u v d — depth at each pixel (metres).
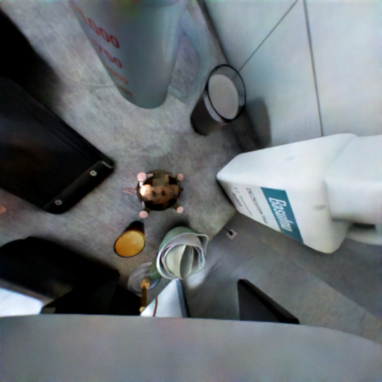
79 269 0.197
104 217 0.211
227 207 0.330
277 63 0.160
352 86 0.128
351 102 0.136
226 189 0.281
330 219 0.129
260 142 0.268
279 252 0.705
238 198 0.261
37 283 0.164
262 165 0.180
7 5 0.135
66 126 0.161
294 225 0.168
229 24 0.170
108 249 0.223
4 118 0.138
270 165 0.167
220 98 0.177
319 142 0.141
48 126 0.154
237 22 0.163
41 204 0.164
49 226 0.183
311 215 0.133
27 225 0.173
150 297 0.279
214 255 0.972
